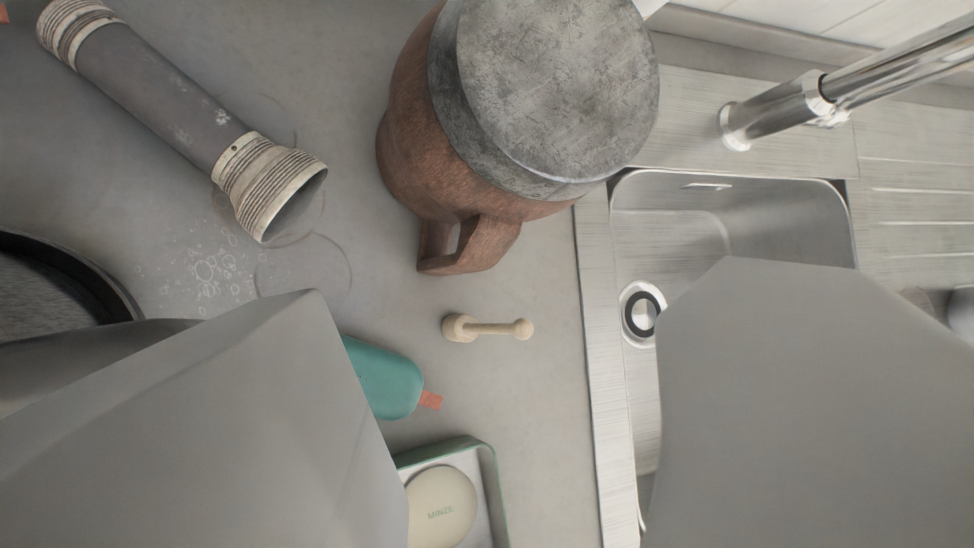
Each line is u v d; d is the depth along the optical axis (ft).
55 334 0.453
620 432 1.373
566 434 1.320
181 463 0.187
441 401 1.127
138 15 1.041
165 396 0.182
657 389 2.115
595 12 0.760
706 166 1.616
